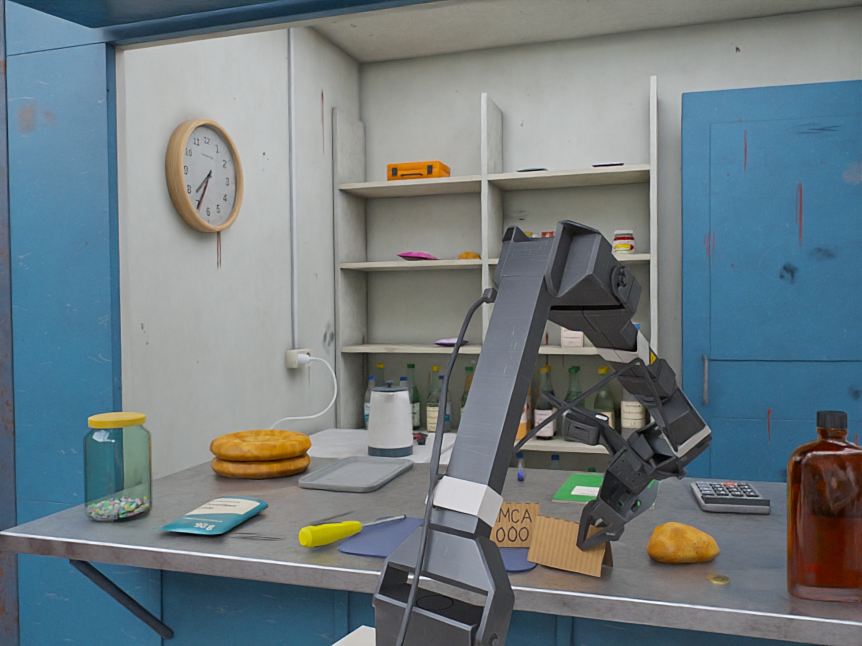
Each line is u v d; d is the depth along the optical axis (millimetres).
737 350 2528
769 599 851
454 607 516
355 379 2987
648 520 1170
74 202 1402
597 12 2576
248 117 2270
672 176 2736
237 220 2211
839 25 2560
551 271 590
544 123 2872
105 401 1392
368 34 2762
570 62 2836
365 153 3092
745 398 2530
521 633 1164
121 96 1410
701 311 2556
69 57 1396
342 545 1051
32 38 1421
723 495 1256
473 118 2956
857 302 2438
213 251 2093
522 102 2895
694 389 2568
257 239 2319
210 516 1158
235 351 2199
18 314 1449
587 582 909
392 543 1057
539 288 586
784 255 2486
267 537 1099
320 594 1267
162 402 1880
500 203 2876
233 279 2190
